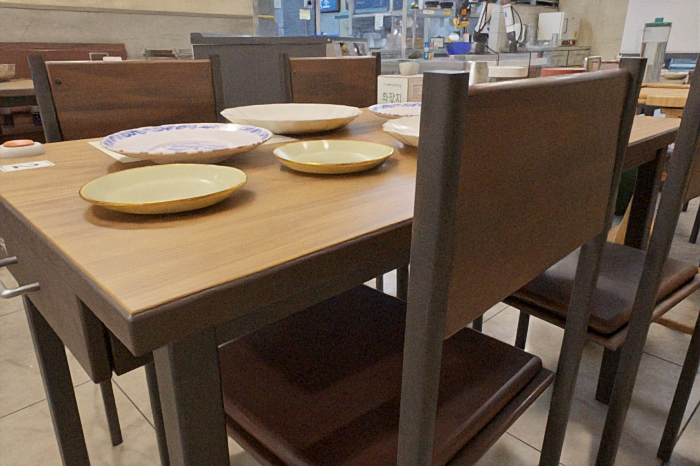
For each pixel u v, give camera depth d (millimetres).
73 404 941
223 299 355
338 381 661
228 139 794
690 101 644
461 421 590
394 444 557
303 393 639
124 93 1032
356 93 1449
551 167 442
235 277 362
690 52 3919
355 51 2479
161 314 325
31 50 2913
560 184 467
